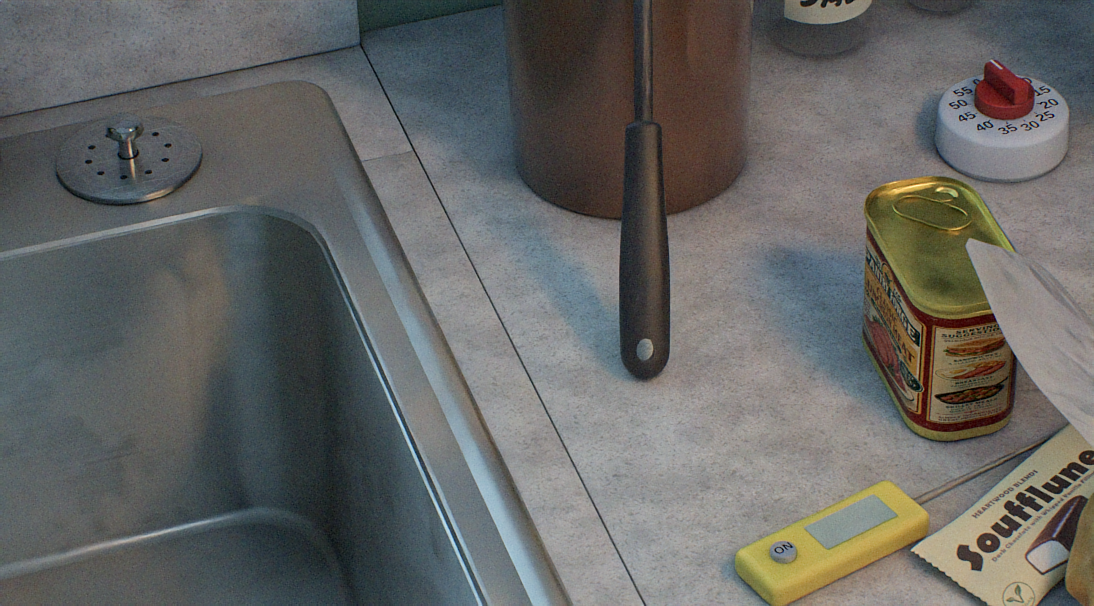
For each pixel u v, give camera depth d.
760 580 1.311
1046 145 1.556
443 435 1.413
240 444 1.651
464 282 1.512
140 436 1.629
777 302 1.490
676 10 1.471
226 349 1.616
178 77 1.666
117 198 1.571
